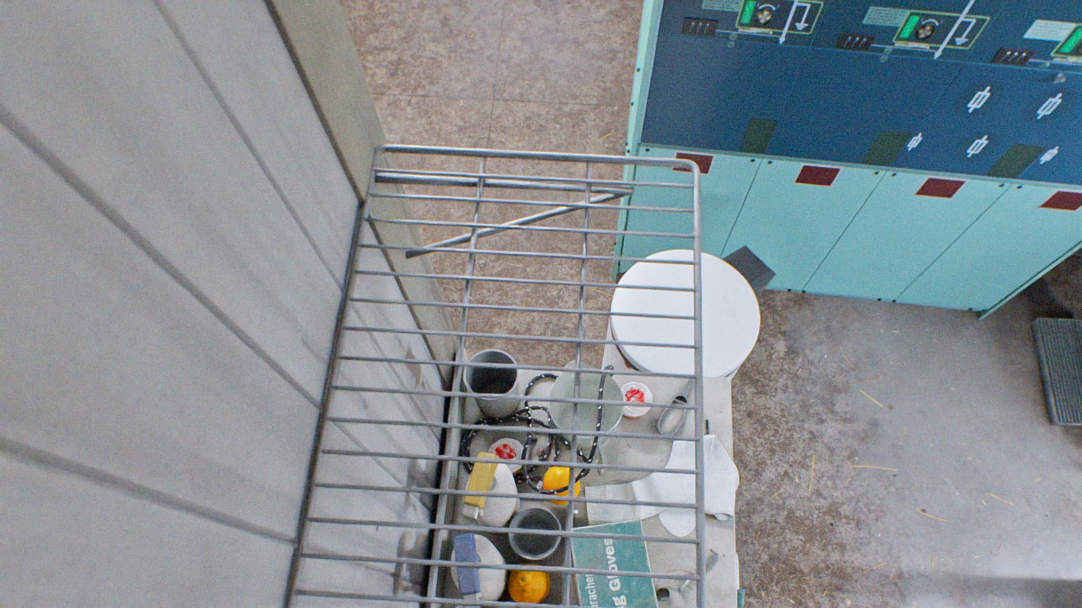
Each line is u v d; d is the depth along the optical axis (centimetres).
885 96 137.1
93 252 27.7
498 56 253.0
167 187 32.4
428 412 94.1
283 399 46.6
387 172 61.2
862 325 216.4
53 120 25.3
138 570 31.7
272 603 46.7
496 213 229.5
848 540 193.2
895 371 211.0
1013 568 190.9
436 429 100.3
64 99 25.7
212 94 35.7
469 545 78.0
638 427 111.1
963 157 150.7
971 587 189.1
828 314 217.6
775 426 204.6
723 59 133.1
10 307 23.8
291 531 49.3
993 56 125.5
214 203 36.5
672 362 135.3
